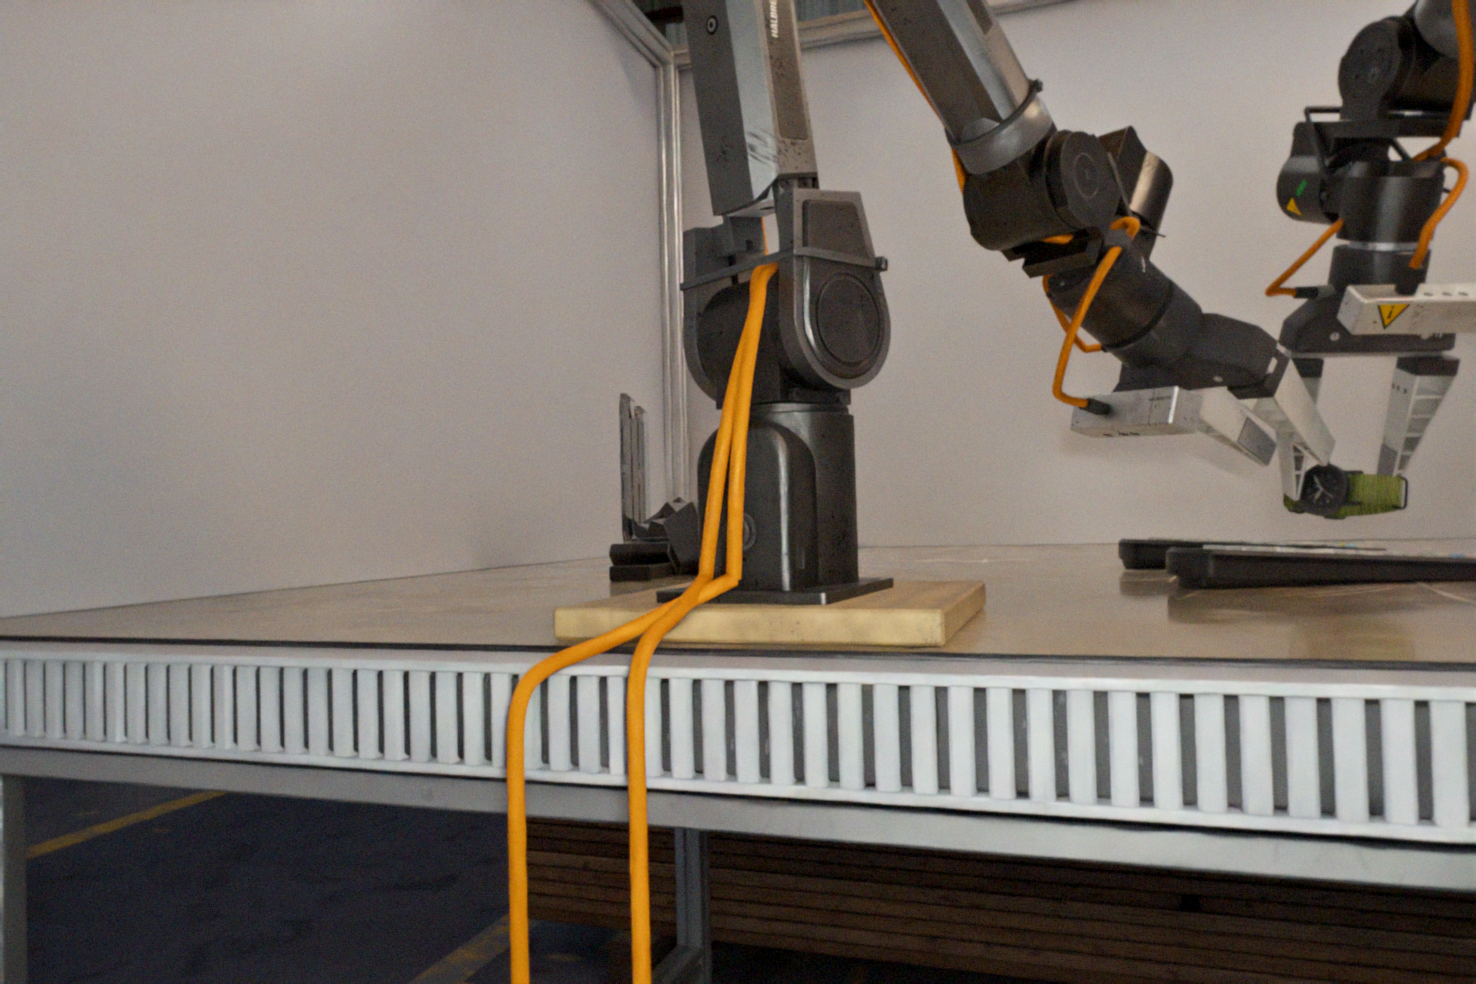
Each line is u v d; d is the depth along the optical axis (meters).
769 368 0.458
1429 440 1.305
